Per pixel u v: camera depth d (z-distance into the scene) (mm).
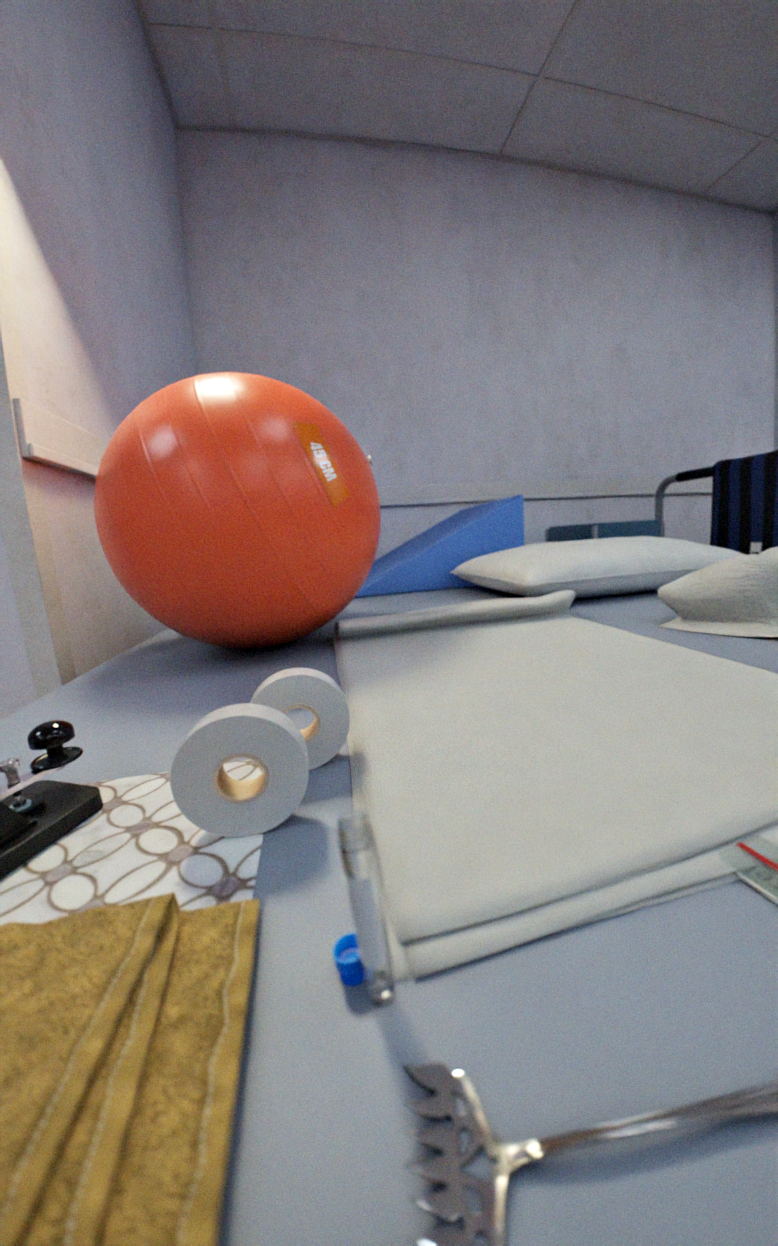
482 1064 122
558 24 1255
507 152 1791
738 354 2255
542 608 748
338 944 155
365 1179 97
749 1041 118
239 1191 95
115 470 502
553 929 164
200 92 1411
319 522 544
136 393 1051
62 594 673
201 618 556
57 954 147
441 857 206
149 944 151
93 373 830
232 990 141
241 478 488
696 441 2274
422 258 1828
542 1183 93
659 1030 126
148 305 1173
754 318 2245
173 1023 130
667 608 802
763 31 1244
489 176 1832
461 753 307
